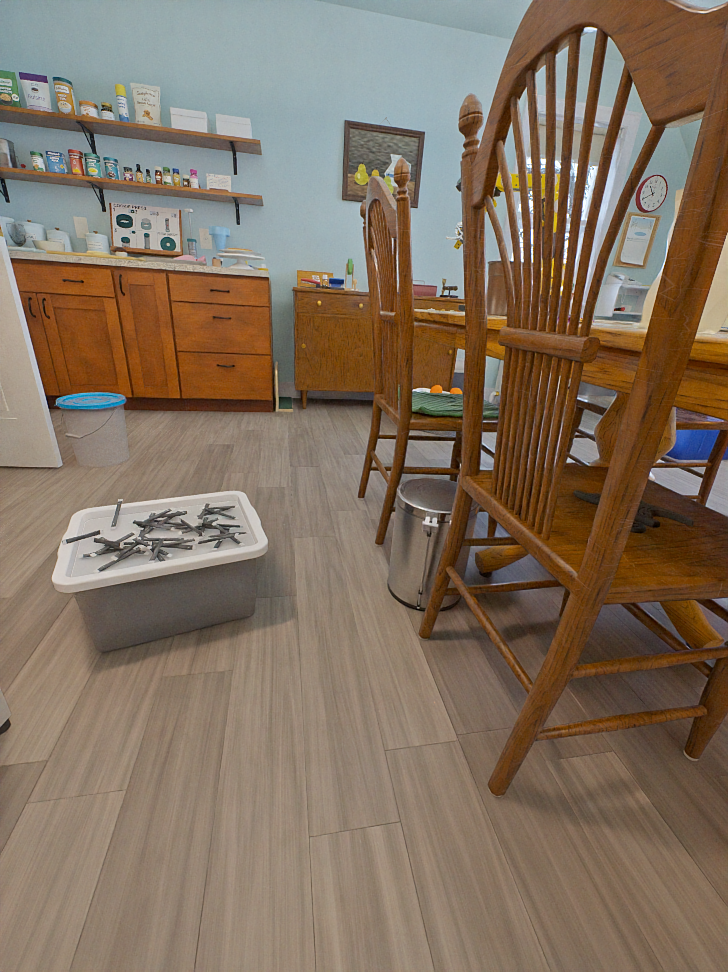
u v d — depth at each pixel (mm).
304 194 2939
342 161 2897
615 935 570
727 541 673
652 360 406
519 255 607
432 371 3209
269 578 1244
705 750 826
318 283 2891
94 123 2446
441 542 1055
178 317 2578
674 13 327
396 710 866
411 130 2871
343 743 794
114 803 678
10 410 1751
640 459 445
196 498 1193
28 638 980
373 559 1370
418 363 3164
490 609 1176
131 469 1923
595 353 511
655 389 411
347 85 2731
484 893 603
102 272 2414
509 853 649
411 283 1077
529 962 541
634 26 357
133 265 2413
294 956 533
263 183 2872
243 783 718
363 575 1286
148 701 850
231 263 3037
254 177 2849
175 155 2728
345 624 1087
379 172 2952
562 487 842
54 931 541
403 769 756
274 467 2053
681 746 831
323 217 3017
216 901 577
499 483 757
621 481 464
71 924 548
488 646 1046
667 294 378
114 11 2412
